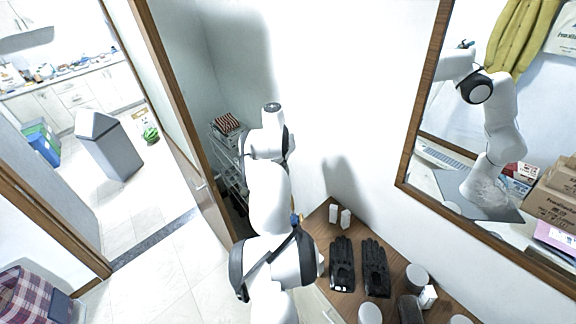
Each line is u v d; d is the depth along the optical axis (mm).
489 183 595
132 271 2137
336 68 860
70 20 3967
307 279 489
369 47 716
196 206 2597
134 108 4619
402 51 641
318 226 1130
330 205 1092
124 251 2299
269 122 792
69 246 1801
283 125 817
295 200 1724
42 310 1558
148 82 1363
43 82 3670
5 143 1693
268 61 1219
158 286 2007
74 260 1880
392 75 694
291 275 484
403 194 854
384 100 752
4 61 3586
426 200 762
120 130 2896
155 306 1892
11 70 3563
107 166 2911
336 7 751
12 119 3534
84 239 1980
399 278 920
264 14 1077
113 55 4316
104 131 2723
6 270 1544
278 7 978
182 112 1008
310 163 1313
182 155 1545
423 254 900
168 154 3368
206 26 1703
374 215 1043
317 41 880
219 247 2199
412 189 795
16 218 1537
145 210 2651
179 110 996
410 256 964
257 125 1710
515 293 670
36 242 1664
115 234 2462
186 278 2026
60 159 3619
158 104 1449
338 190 1196
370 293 893
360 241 1049
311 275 488
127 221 2568
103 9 1323
